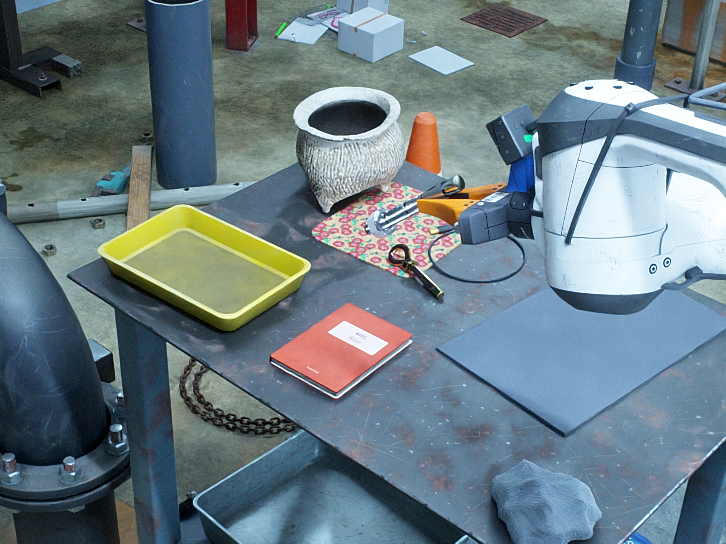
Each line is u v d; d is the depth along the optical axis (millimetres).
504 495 1258
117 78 3788
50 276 1920
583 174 923
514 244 1717
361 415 1403
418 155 2662
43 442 1903
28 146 3406
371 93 1781
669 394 1452
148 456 1767
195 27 2983
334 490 2005
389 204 1792
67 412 1895
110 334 2702
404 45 4068
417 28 4191
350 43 3974
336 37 4105
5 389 1867
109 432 1990
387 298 1598
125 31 4090
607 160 912
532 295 1607
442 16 4288
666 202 995
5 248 1881
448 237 1722
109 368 2539
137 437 1763
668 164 869
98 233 3044
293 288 1590
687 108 928
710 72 3966
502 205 1108
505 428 1392
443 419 1402
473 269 1662
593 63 3996
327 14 4233
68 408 1895
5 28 3626
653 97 924
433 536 1926
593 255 936
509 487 1258
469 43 4099
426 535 1928
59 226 3066
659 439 1385
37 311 1864
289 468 2025
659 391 1456
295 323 1546
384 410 1412
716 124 861
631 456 1360
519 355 1499
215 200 3160
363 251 1685
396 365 1482
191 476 2339
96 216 3110
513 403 1429
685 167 854
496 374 1467
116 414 2034
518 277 1649
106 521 2071
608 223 927
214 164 3243
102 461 1944
